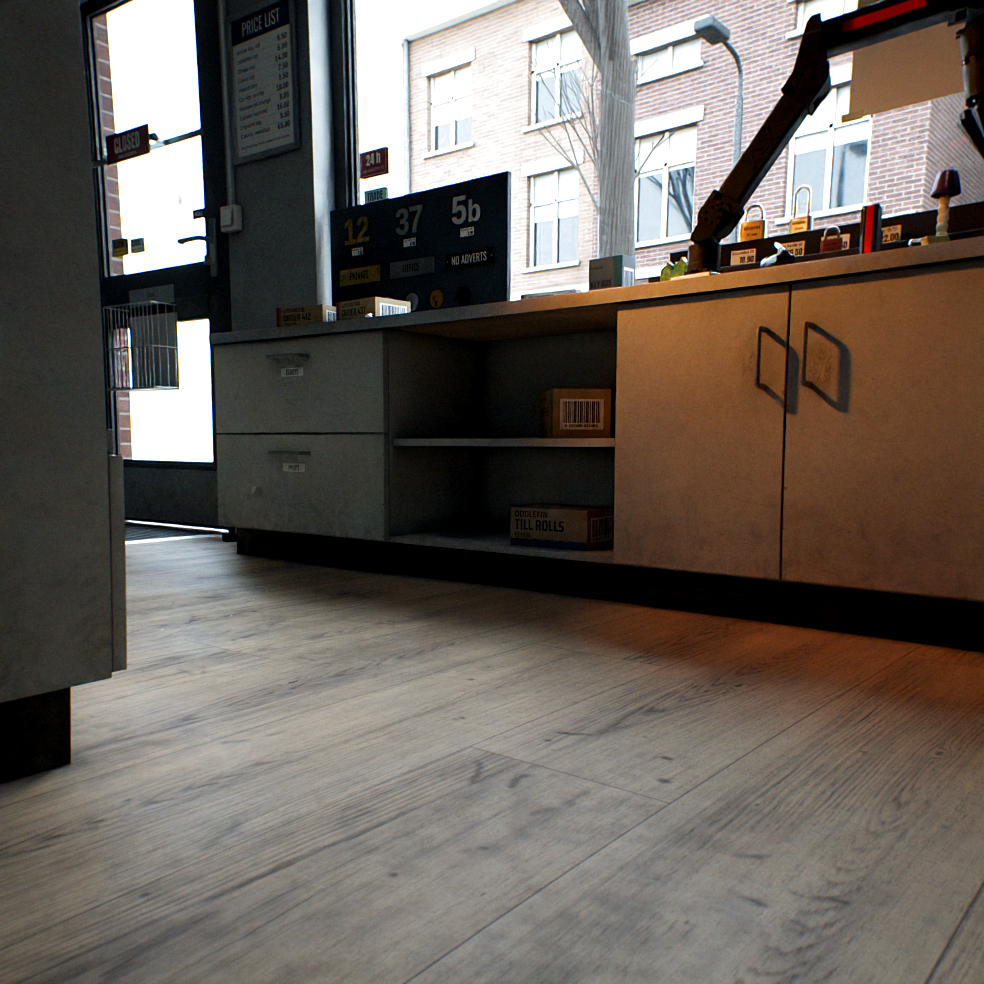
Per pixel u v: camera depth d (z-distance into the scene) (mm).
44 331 907
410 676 1303
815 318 1592
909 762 985
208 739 1036
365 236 2843
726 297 1687
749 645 1523
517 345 2453
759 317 1651
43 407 908
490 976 586
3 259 877
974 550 1465
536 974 588
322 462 2401
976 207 1775
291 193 2996
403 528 2323
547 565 2030
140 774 934
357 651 1459
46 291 907
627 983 581
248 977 588
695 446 1739
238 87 3114
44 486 912
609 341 2277
